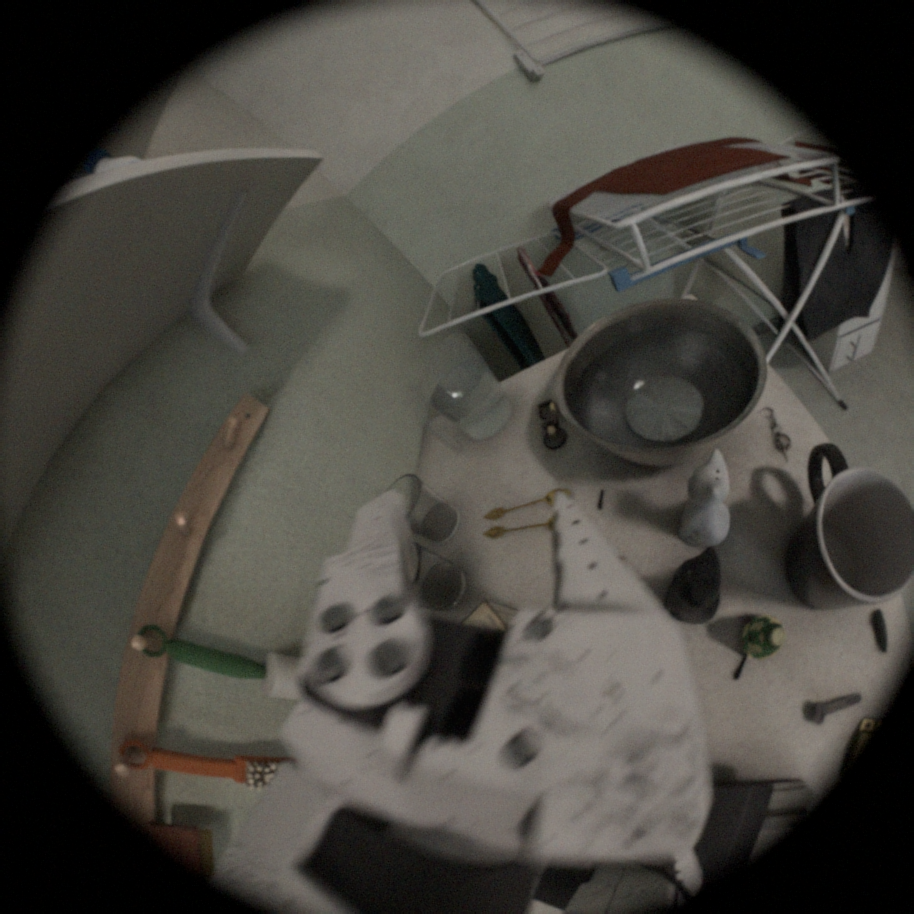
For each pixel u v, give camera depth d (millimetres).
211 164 96
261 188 185
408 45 276
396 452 544
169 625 159
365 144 558
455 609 348
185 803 76
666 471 270
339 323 518
